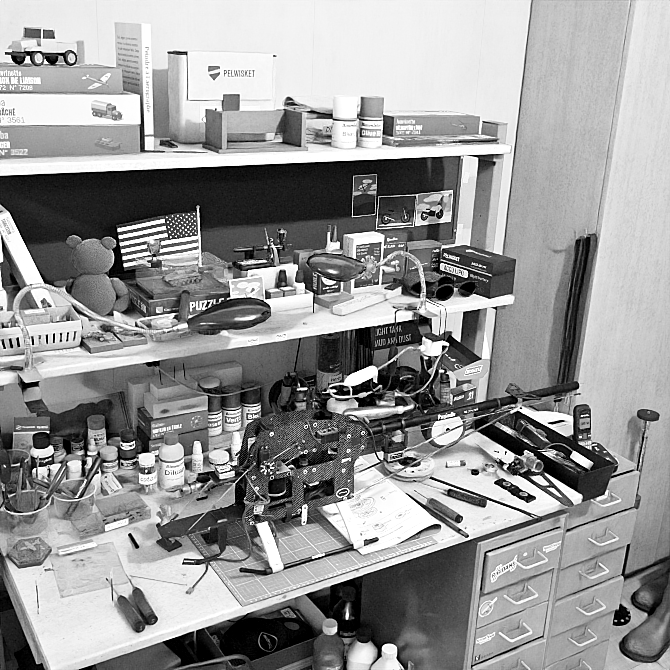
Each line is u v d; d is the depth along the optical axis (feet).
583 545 7.338
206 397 6.889
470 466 6.978
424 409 7.357
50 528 5.877
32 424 6.599
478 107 7.990
